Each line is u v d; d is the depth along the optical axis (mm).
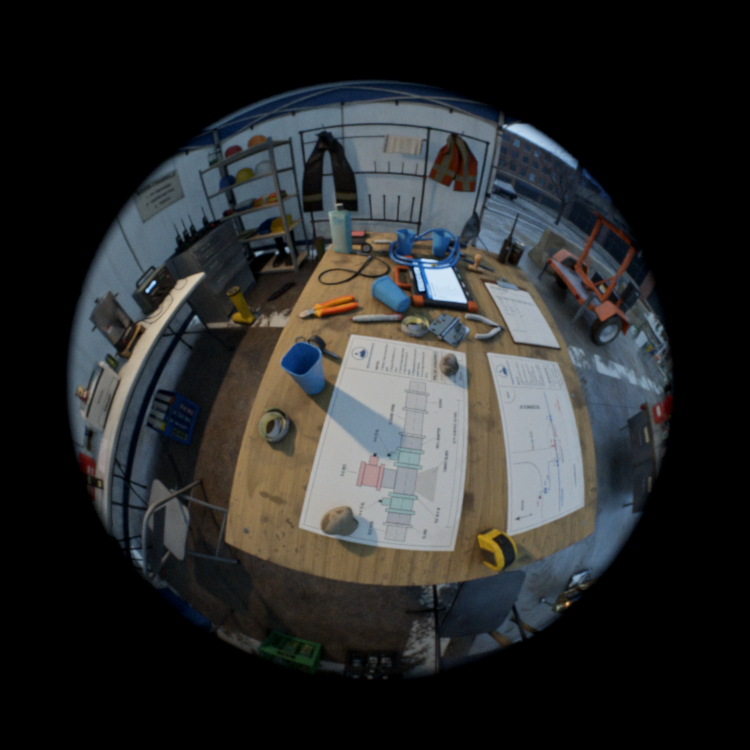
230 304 1699
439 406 406
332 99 503
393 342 485
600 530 638
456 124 673
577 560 576
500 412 397
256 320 1740
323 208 1804
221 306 1579
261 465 347
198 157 614
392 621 625
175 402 1039
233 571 735
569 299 2145
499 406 403
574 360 1532
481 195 1377
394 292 499
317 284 607
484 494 316
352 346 479
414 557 267
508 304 571
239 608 564
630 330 2105
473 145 856
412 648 462
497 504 303
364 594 745
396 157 1192
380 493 328
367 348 476
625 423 1107
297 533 288
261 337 1632
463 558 257
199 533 831
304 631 544
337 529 266
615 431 1091
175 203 795
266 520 295
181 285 962
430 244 770
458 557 259
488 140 730
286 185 1490
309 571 251
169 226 893
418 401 412
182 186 731
